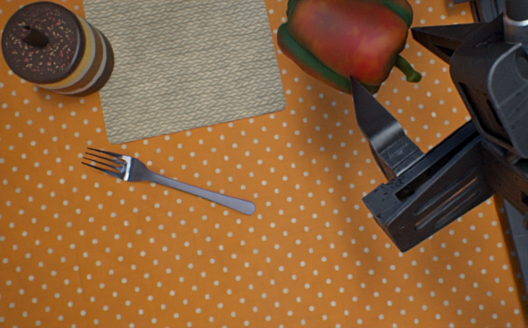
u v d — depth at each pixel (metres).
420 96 0.597
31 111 0.593
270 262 0.576
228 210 0.582
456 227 0.581
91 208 0.582
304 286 0.574
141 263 0.576
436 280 0.575
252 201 0.583
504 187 0.264
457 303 0.573
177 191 0.584
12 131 0.590
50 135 0.590
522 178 0.234
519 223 0.546
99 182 0.585
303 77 0.599
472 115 0.207
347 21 0.329
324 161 0.588
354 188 0.585
